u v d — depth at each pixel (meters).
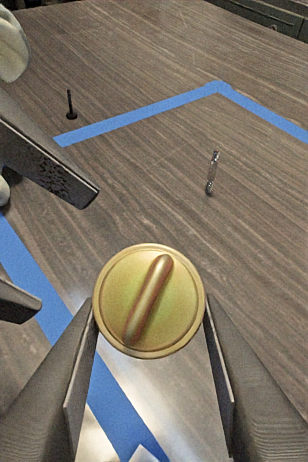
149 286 0.153
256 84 0.704
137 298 0.162
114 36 0.828
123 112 0.615
